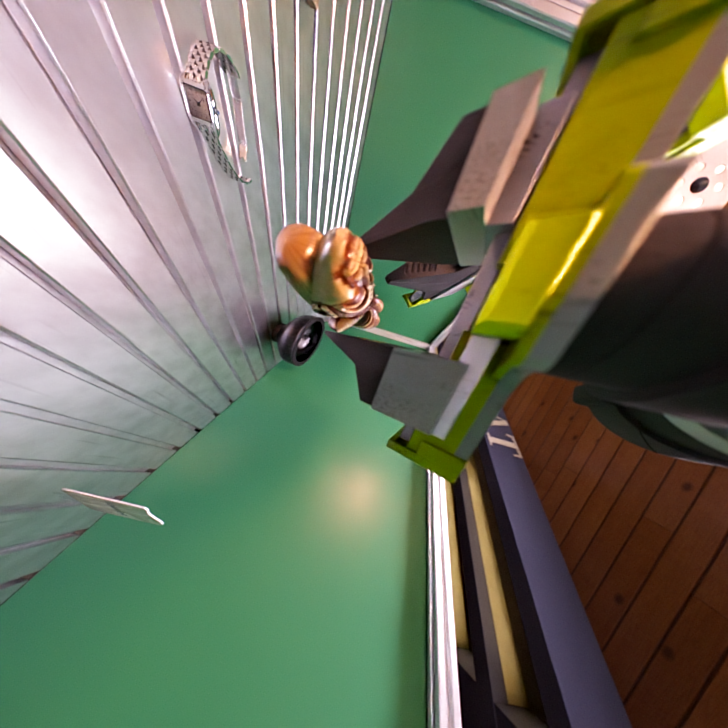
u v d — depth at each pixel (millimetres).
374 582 297
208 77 163
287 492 355
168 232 188
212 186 207
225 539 290
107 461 243
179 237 199
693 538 726
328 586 281
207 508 311
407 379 68
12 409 158
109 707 187
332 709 214
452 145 57
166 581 249
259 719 200
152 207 169
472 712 854
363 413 539
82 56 112
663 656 669
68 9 102
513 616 1108
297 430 451
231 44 166
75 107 119
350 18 258
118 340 202
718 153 119
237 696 206
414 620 278
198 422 376
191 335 268
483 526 1326
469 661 1014
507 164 51
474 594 1066
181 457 353
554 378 1562
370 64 337
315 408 510
